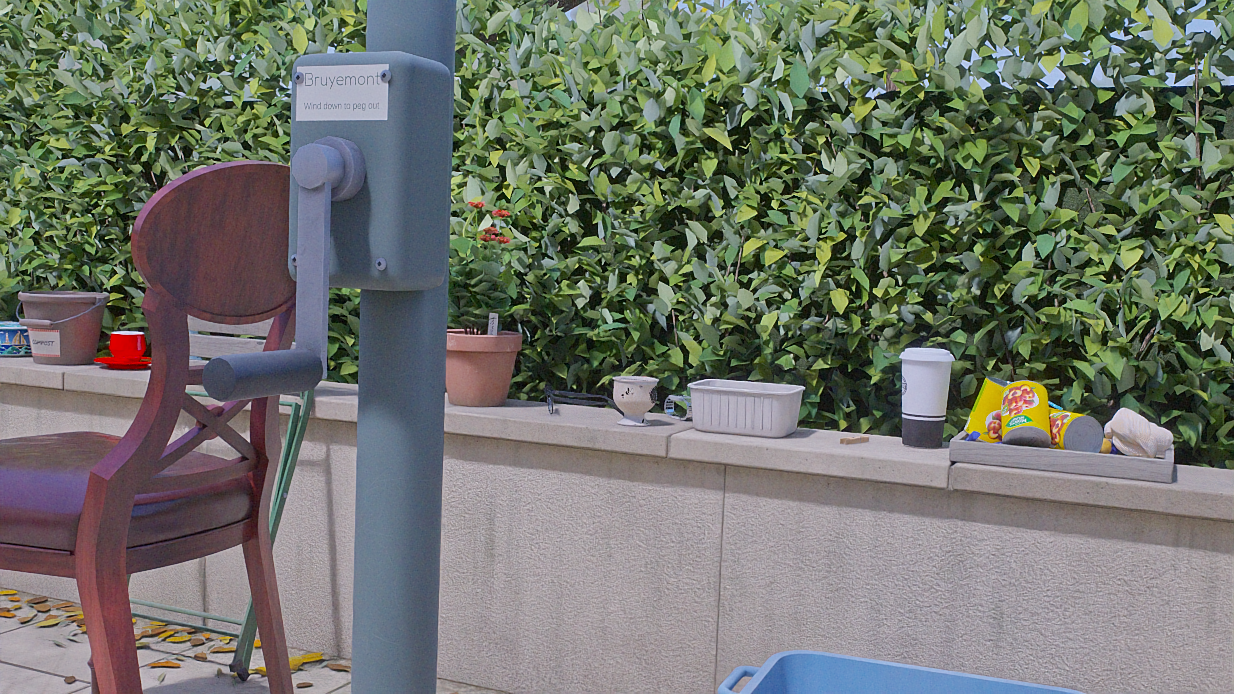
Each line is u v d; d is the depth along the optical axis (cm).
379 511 86.1
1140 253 241.8
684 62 274.2
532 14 301.4
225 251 181.1
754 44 265.3
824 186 260.3
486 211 309.6
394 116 78.5
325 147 77.8
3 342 313.8
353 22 307.7
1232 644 194.7
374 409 85.7
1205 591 195.9
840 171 256.7
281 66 310.1
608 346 288.3
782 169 268.6
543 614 245.2
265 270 189.7
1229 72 238.4
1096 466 201.1
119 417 288.5
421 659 87.8
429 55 83.9
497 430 243.6
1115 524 200.8
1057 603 205.2
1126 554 200.4
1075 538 203.4
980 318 262.1
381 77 78.4
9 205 361.8
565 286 285.5
